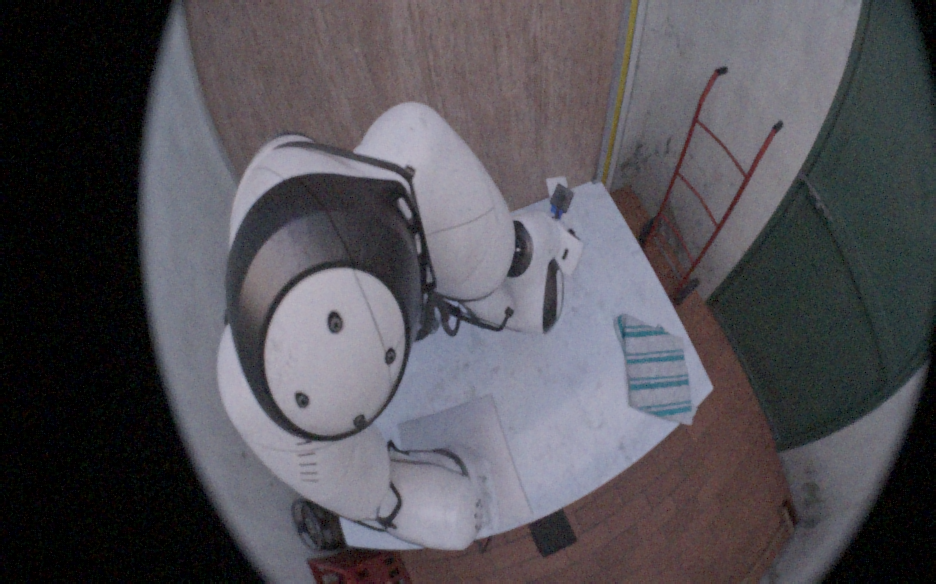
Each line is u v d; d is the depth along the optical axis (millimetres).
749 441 972
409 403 573
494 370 648
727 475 890
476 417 565
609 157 1723
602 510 912
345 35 371
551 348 687
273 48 273
